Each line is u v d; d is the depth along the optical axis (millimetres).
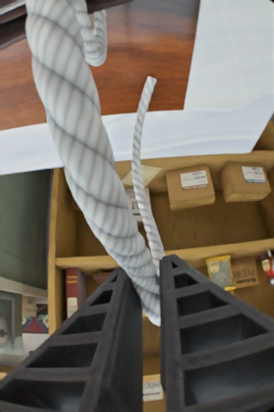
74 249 964
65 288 768
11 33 71
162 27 145
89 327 52
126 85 194
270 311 883
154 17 138
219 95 209
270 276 749
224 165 912
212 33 150
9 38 69
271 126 910
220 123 246
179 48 162
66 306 751
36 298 926
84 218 1055
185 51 165
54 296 645
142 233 1028
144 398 681
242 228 1036
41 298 927
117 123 237
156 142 270
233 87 200
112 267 781
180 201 877
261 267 962
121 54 165
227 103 219
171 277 55
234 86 199
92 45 75
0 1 78
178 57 170
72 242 940
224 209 1073
